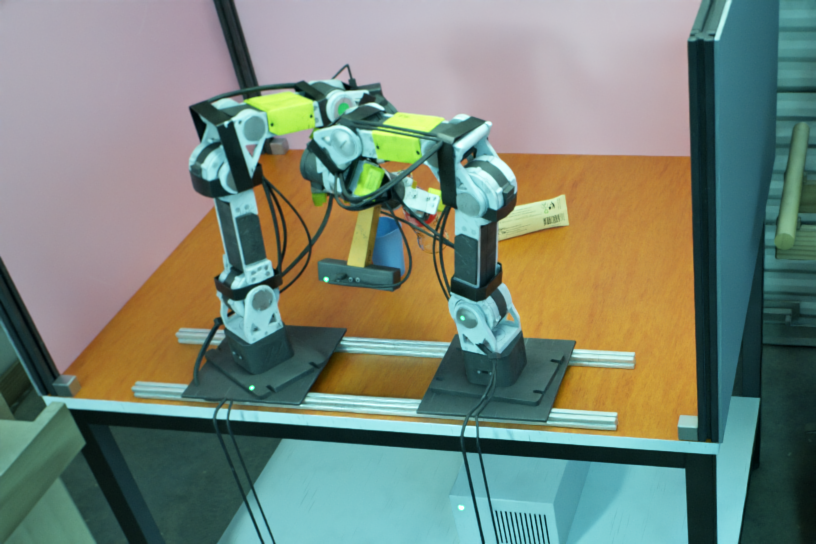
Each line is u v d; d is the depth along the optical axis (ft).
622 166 7.539
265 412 5.821
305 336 6.157
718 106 4.211
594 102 7.448
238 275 5.624
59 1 5.990
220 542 7.901
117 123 6.538
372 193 4.775
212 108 5.208
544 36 7.212
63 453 2.669
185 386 5.930
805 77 8.801
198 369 5.919
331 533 7.877
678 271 6.503
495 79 7.479
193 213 7.366
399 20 7.336
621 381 5.764
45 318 6.069
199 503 9.390
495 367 5.422
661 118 7.429
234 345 5.843
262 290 5.649
